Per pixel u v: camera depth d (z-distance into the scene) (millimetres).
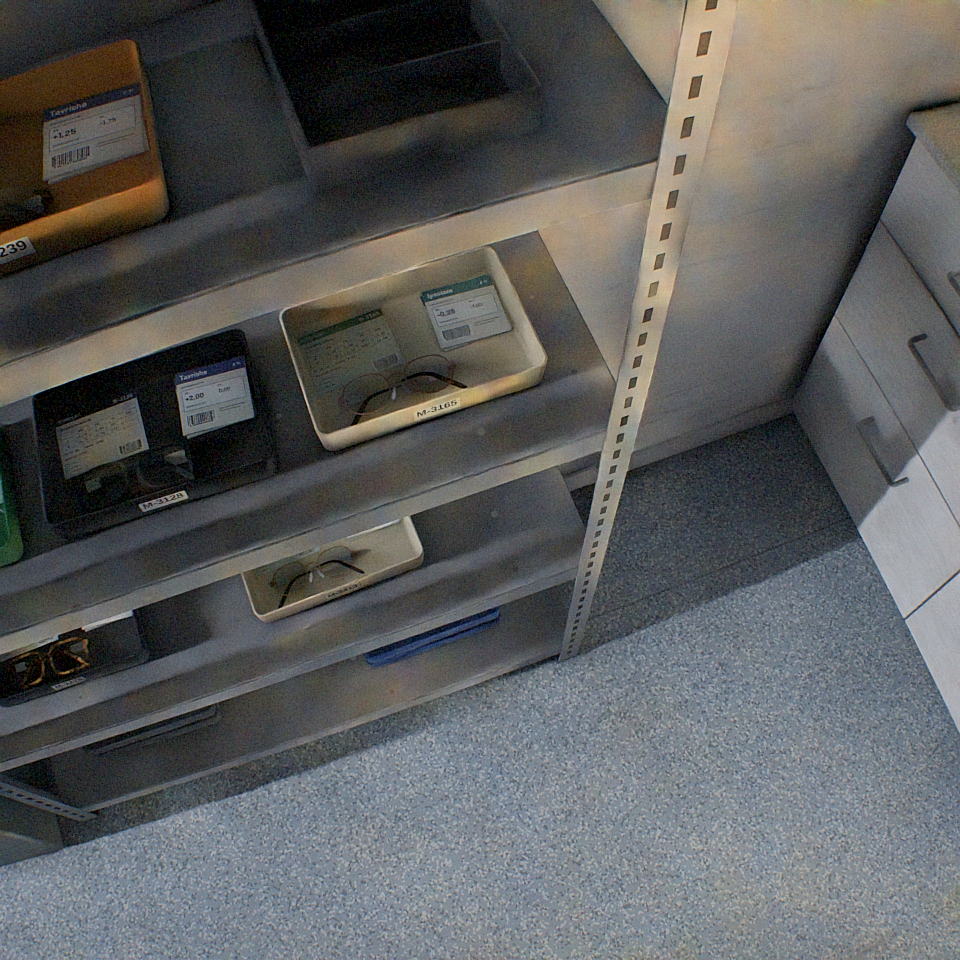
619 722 1803
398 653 1704
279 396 1061
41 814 1650
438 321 1089
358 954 1622
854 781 1740
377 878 1682
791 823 1710
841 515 1977
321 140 679
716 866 1681
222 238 647
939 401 1459
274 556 1012
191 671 1339
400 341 1084
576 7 750
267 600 1380
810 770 1752
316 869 1689
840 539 1954
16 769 1617
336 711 1718
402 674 1747
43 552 984
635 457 1978
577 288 1386
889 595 1899
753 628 1877
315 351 1080
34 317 623
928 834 1688
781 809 1722
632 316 846
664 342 1617
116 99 702
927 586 1662
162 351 1036
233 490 1013
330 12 745
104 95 705
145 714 1312
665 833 1710
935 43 1148
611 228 1288
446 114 640
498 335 1086
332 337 1087
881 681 1822
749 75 1103
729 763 1764
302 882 1678
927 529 1609
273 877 1682
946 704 1703
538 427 1040
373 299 1095
